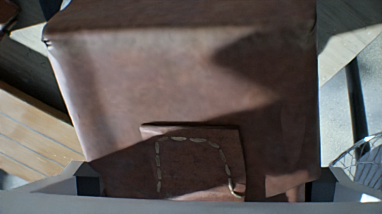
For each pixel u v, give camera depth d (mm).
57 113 637
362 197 125
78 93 117
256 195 124
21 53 605
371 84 1405
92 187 141
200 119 114
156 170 127
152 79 109
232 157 117
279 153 114
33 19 555
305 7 96
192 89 108
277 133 110
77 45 108
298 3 98
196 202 105
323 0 451
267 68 99
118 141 126
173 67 105
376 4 438
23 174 777
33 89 656
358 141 717
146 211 98
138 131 122
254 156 117
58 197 105
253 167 120
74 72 112
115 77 112
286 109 104
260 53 97
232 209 99
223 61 101
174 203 103
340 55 496
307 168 115
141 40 103
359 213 96
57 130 654
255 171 120
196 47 100
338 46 488
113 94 116
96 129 124
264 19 94
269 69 99
